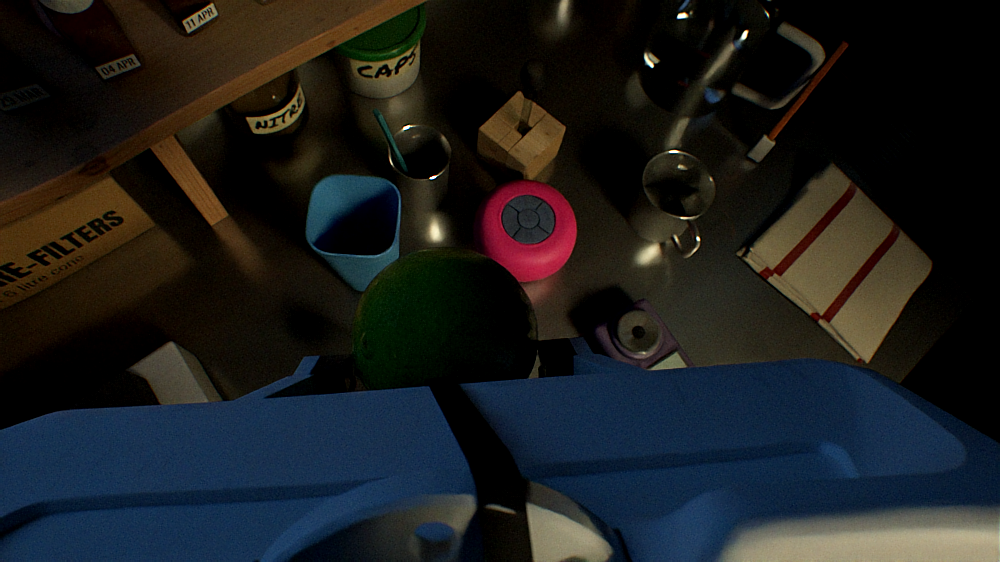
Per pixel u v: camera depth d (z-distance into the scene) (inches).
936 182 36.86
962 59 63.84
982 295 64.18
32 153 13.93
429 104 22.66
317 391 6.69
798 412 4.69
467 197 21.57
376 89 21.91
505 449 3.35
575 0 25.11
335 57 21.14
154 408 5.16
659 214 19.90
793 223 22.30
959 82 64.87
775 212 22.74
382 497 3.01
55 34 14.45
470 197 21.58
